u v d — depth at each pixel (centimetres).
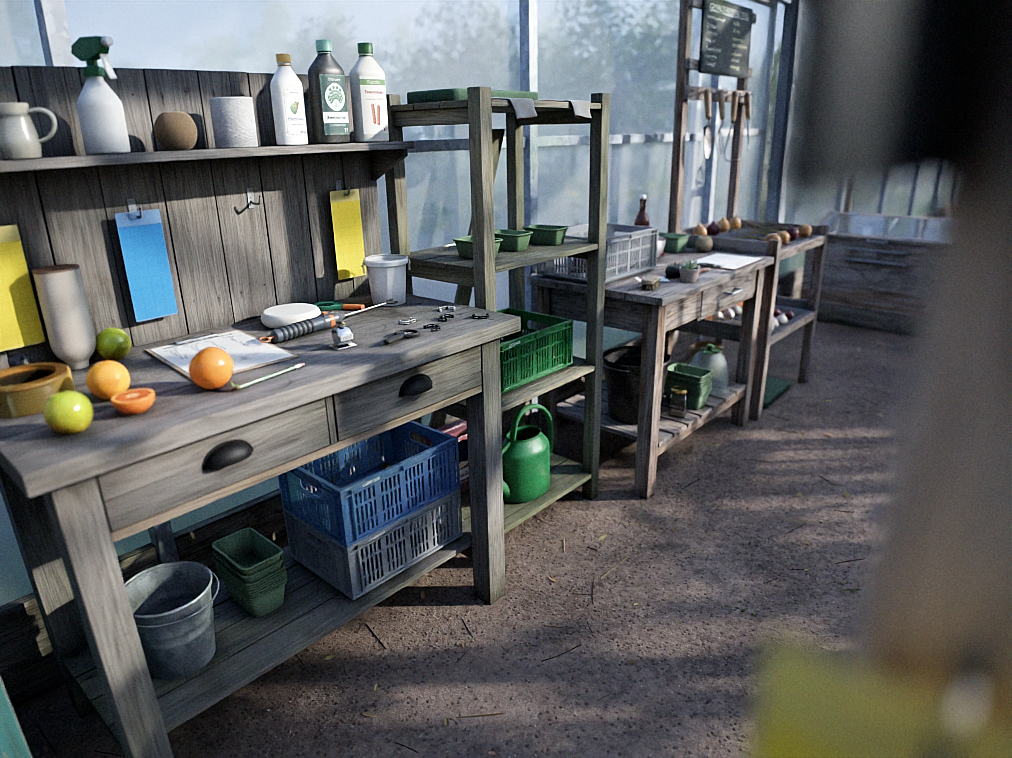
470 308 186.5
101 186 146.3
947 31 16.9
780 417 329.5
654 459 255.7
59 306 136.5
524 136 264.4
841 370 391.2
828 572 213.2
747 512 248.5
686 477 274.7
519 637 189.3
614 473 279.3
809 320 353.3
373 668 179.1
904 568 21.5
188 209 161.7
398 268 187.2
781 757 21.0
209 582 155.4
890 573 22.4
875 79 13.0
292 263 186.3
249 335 164.2
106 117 131.6
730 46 322.1
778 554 223.3
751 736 155.5
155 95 150.3
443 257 205.9
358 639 189.7
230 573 167.5
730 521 243.2
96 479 110.7
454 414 214.0
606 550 228.1
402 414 159.0
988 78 17.1
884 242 441.9
